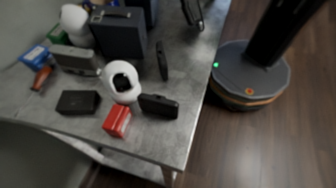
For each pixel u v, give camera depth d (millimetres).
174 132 425
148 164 1016
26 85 495
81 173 1045
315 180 1181
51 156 786
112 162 1022
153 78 510
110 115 402
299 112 1415
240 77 1271
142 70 525
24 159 681
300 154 1254
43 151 739
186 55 558
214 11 672
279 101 1465
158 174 989
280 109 1427
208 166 1201
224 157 1232
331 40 1805
